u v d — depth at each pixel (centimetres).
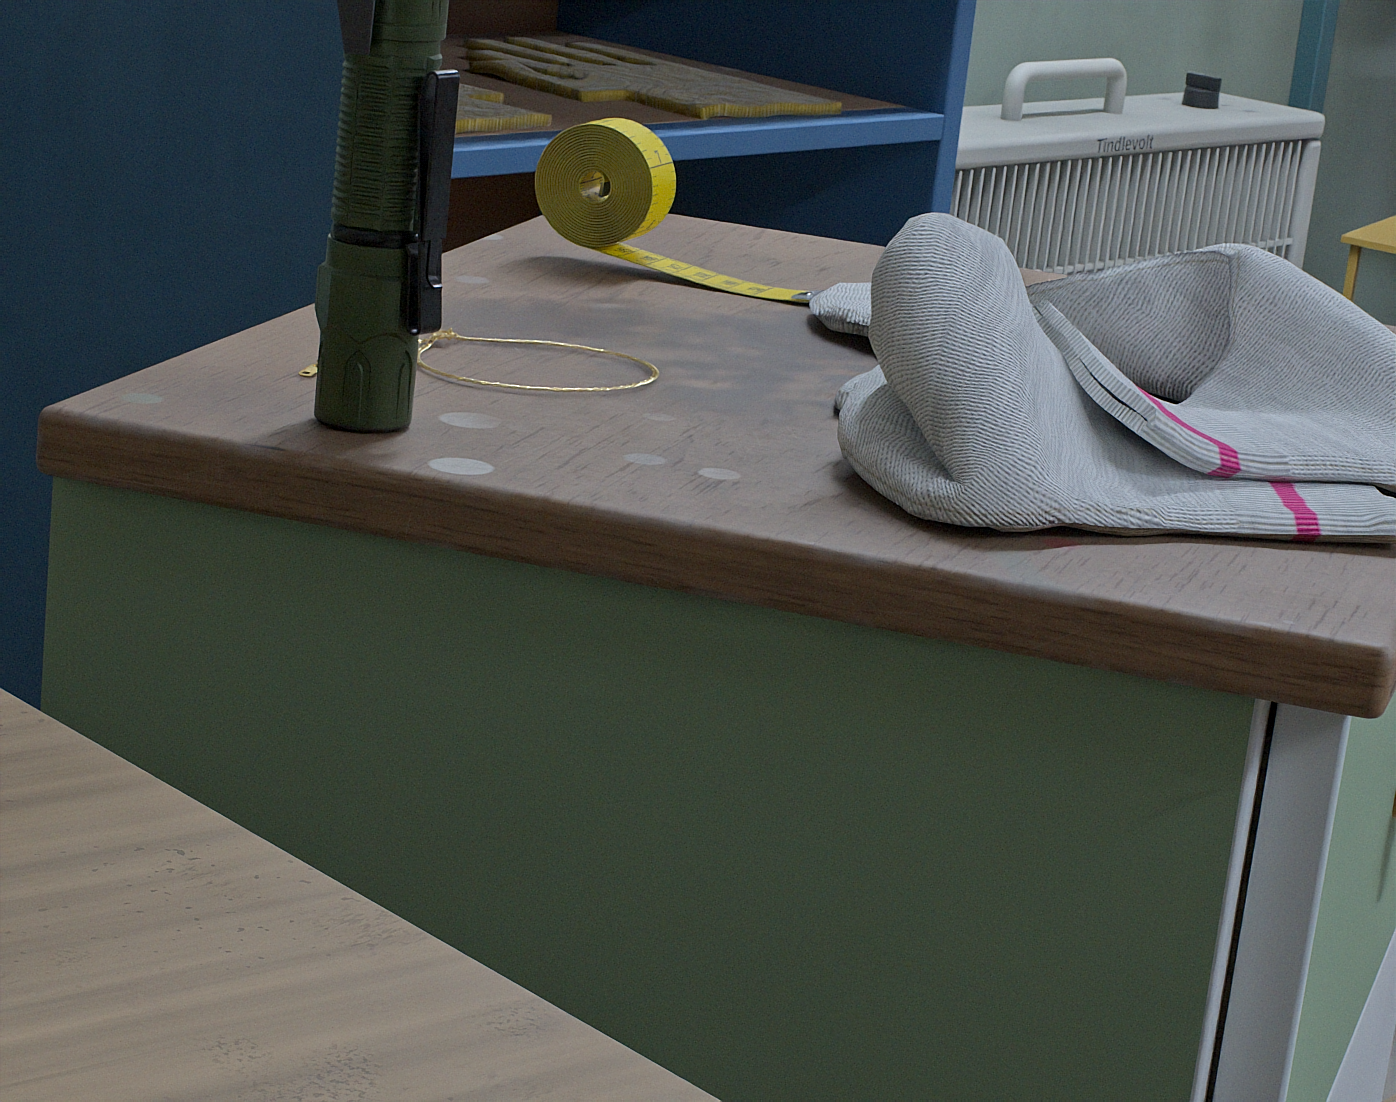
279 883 65.2
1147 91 292.0
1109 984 88.7
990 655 87.5
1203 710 86.1
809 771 89.8
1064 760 87.6
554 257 120.1
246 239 179.8
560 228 118.9
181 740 95.4
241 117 178.7
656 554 88.6
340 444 92.4
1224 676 84.8
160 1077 56.6
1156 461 95.8
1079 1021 89.2
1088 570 87.6
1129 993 88.6
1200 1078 88.6
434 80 91.2
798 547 87.5
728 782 90.6
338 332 93.1
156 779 70.0
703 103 199.0
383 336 93.0
